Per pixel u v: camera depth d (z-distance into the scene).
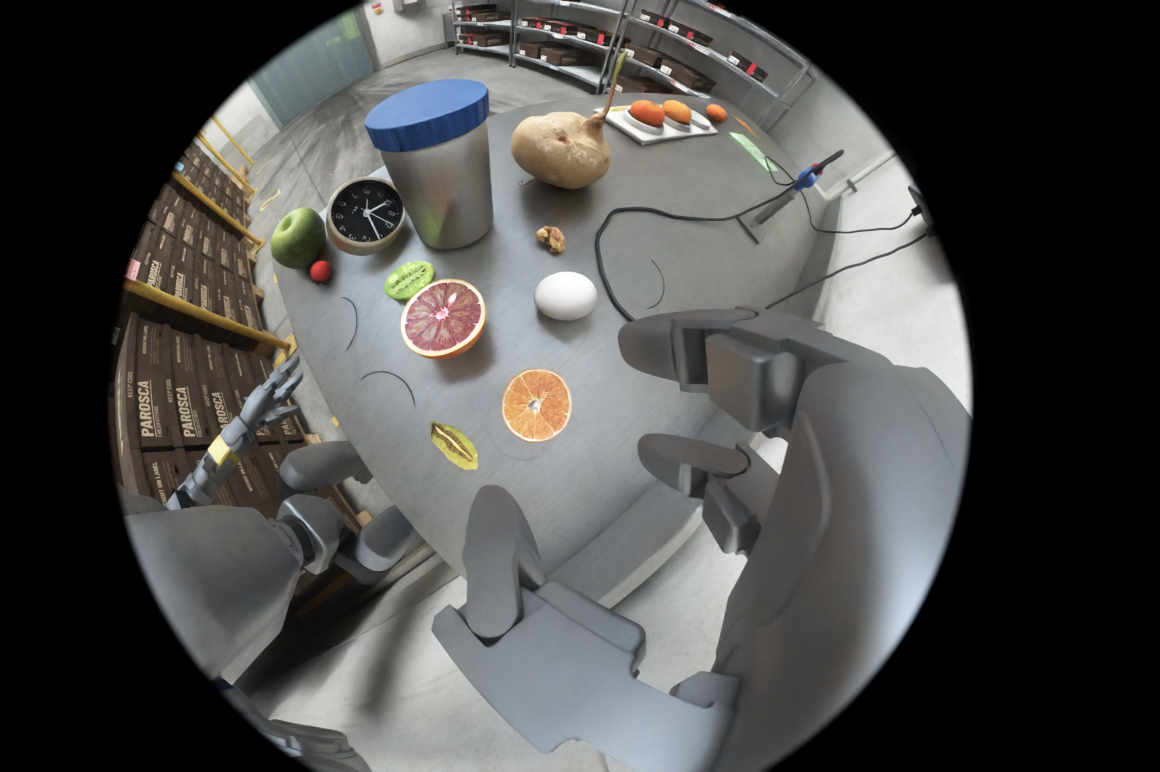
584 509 0.235
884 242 0.139
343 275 0.228
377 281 0.232
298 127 1.094
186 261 0.316
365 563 0.357
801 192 0.353
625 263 0.258
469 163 0.143
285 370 0.356
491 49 1.175
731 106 0.384
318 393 1.024
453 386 0.232
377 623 0.514
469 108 0.095
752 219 0.288
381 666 0.290
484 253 0.244
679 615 0.149
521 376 0.234
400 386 0.227
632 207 0.262
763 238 0.287
